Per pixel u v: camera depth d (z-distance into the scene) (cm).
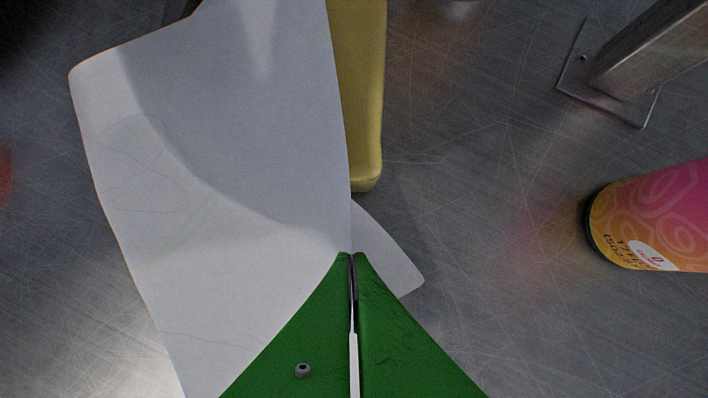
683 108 28.2
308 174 18.4
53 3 28.3
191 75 20.8
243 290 22.5
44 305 25.7
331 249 19.7
